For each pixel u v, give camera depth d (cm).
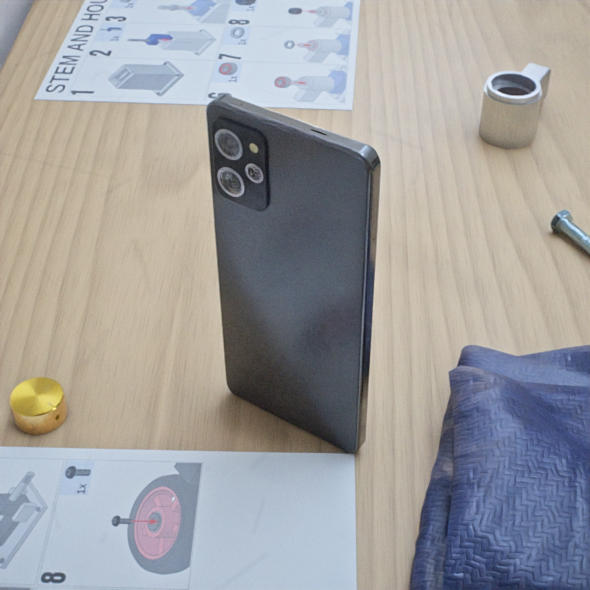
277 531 44.1
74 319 54.0
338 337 42.8
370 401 49.6
